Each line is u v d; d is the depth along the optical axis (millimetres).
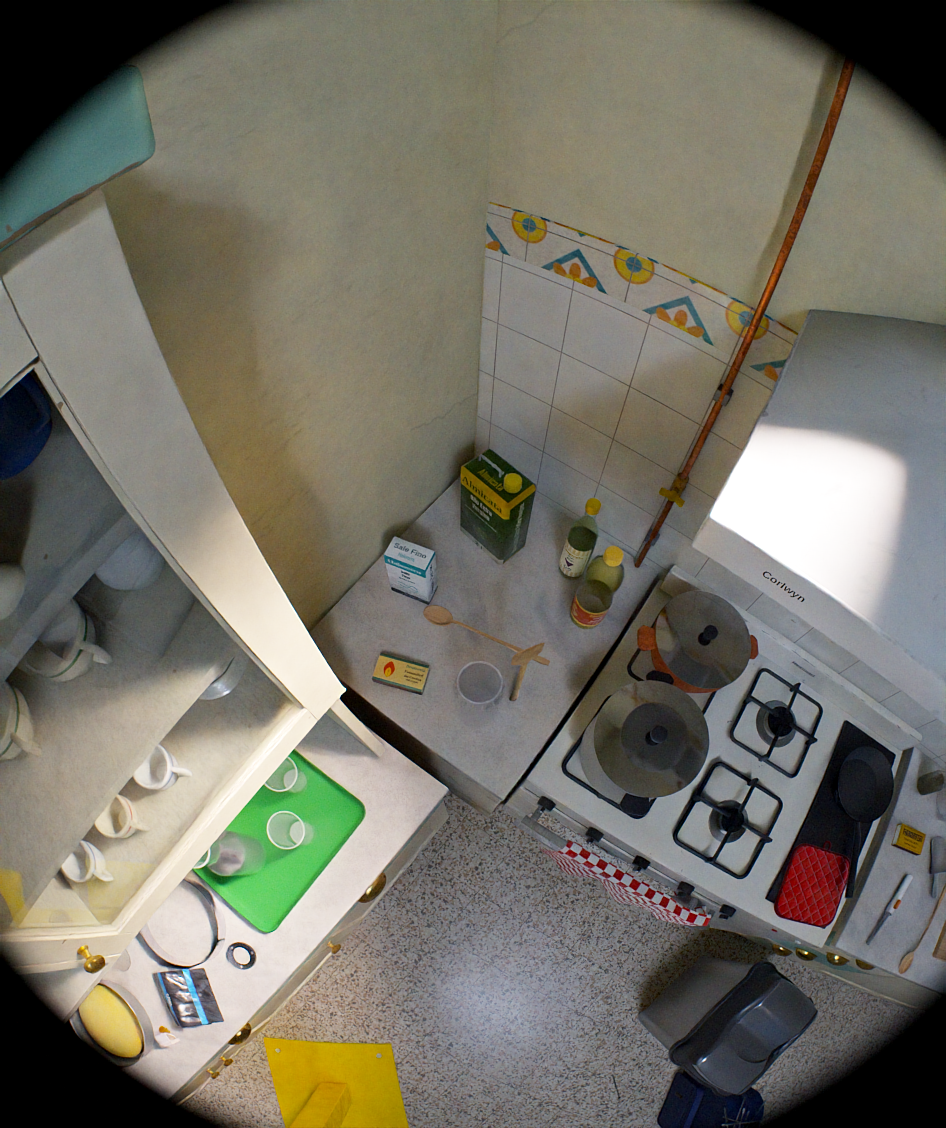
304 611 1159
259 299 600
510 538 1228
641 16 424
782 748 1131
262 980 793
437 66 529
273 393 728
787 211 556
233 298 564
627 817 1054
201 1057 666
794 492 413
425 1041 1368
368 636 1209
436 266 857
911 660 375
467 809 1832
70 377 186
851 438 429
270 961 818
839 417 456
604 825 1045
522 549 1341
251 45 325
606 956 1562
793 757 1119
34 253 133
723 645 1091
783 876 965
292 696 583
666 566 1299
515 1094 1258
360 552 1237
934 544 368
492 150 743
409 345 940
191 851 536
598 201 725
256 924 843
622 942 1590
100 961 380
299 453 860
